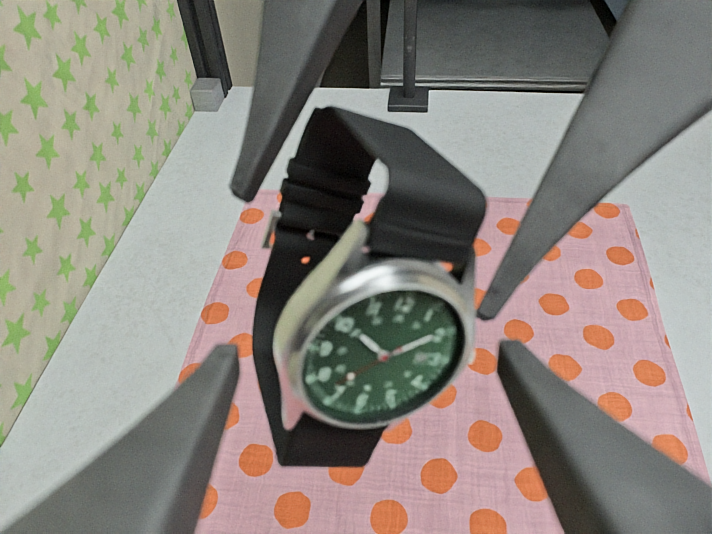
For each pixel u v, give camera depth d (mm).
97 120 597
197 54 820
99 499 58
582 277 585
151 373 523
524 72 2088
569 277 585
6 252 473
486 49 2228
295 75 116
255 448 466
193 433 70
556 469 69
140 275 612
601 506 58
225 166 746
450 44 2270
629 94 103
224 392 83
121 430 483
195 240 648
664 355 514
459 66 2137
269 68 117
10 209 475
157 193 711
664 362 509
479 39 2293
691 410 476
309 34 116
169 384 514
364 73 2614
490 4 2540
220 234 653
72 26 544
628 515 56
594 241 621
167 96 757
